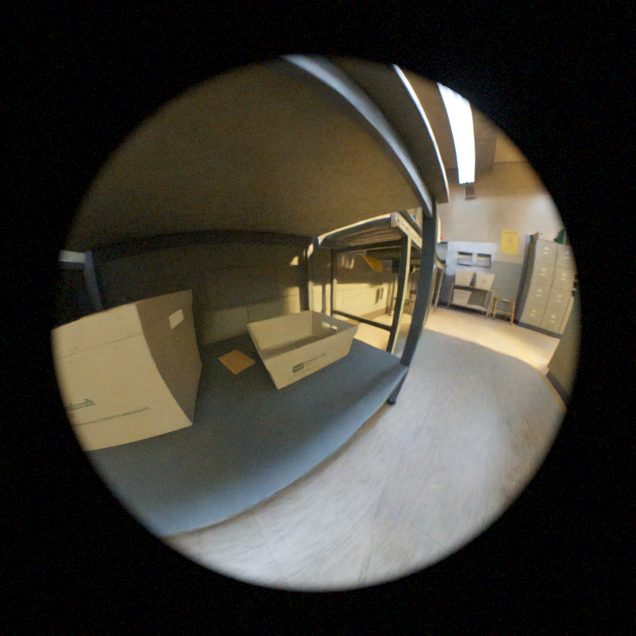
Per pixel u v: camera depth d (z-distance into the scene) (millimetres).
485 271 1613
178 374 207
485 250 1500
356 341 600
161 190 134
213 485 111
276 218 440
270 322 552
